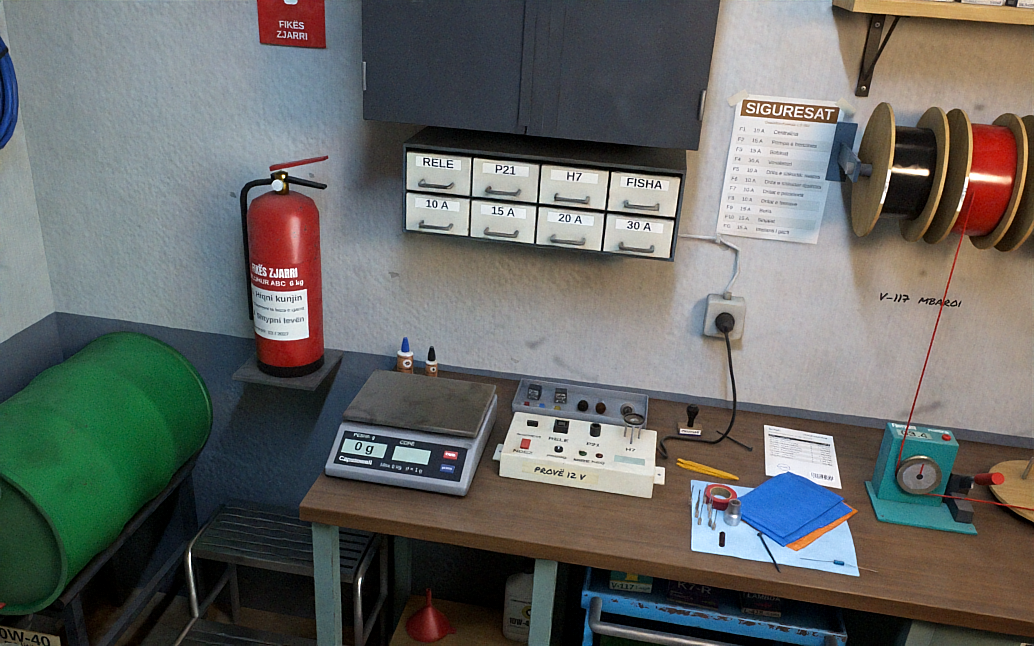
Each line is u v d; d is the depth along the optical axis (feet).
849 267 6.056
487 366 6.862
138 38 6.280
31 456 5.689
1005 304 5.973
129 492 6.314
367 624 7.293
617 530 5.161
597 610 5.392
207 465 7.751
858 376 6.364
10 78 6.065
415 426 5.541
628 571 4.979
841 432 6.392
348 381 7.142
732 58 5.644
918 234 5.139
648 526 5.215
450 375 6.851
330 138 6.332
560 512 5.290
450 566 7.733
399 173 6.348
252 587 8.249
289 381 6.471
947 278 5.971
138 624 8.086
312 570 6.834
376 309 6.830
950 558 5.108
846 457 6.075
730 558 4.987
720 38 5.608
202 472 7.793
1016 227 5.077
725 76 5.695
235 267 6.897
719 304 6.141
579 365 6.719
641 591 5.711
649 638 5.229
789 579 4.850
